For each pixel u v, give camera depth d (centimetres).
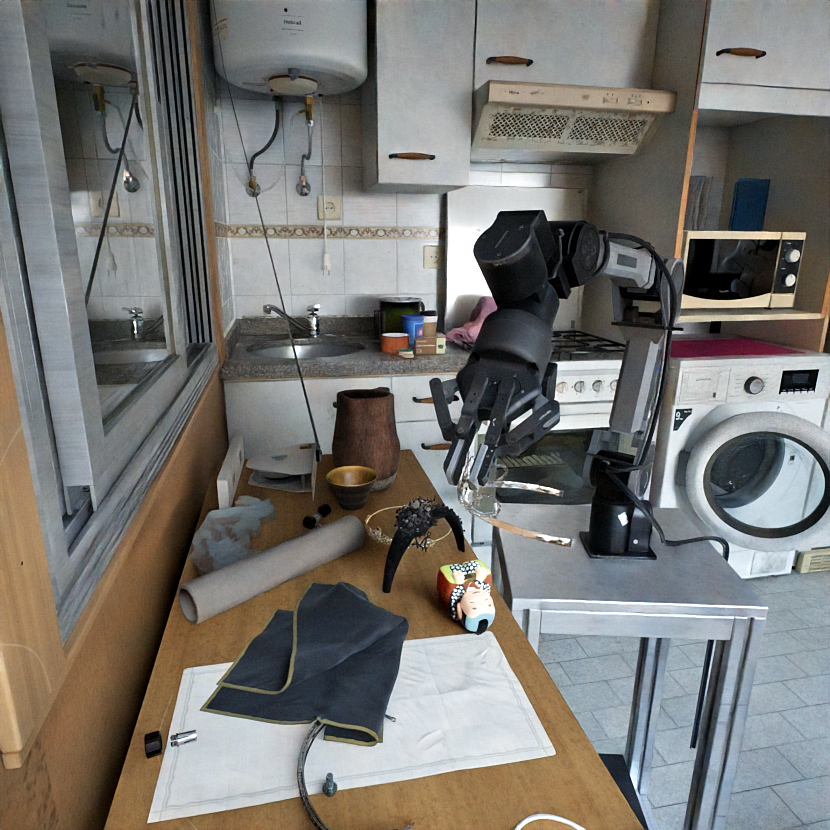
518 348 55.6
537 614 81.3
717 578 86.0
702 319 195.2
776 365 200.6
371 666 64.9
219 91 200.6
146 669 74.8
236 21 159.1
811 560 241.7
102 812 56.5
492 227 58.3
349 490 101.2
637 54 190.3
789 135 212.4
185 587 72.1
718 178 244.0
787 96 178.0
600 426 199.2
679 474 203.0
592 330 239.8
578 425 197.5
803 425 179.7
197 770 53.0
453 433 55.3
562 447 252.2
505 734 57.1
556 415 54.3
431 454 189.4
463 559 88.7
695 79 173.7
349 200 218.2
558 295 64.1
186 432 104.8
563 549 93.8
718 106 174.7
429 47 177.9
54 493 48.1
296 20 157.2
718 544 217.4
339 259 223.3
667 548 94.4
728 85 173.6
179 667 65.8
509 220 57.7
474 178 224.8
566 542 46.0
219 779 52.1
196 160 146.3
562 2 181.7
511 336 56.1
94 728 55.6
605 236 67.9
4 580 37.4
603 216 227.3
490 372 57.7
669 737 154.4
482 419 57.2
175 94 141.7
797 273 206.7
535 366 56.6
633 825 48.3
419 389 182.6
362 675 63.4
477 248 57.4
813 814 133.8
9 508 38.5
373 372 175.2
